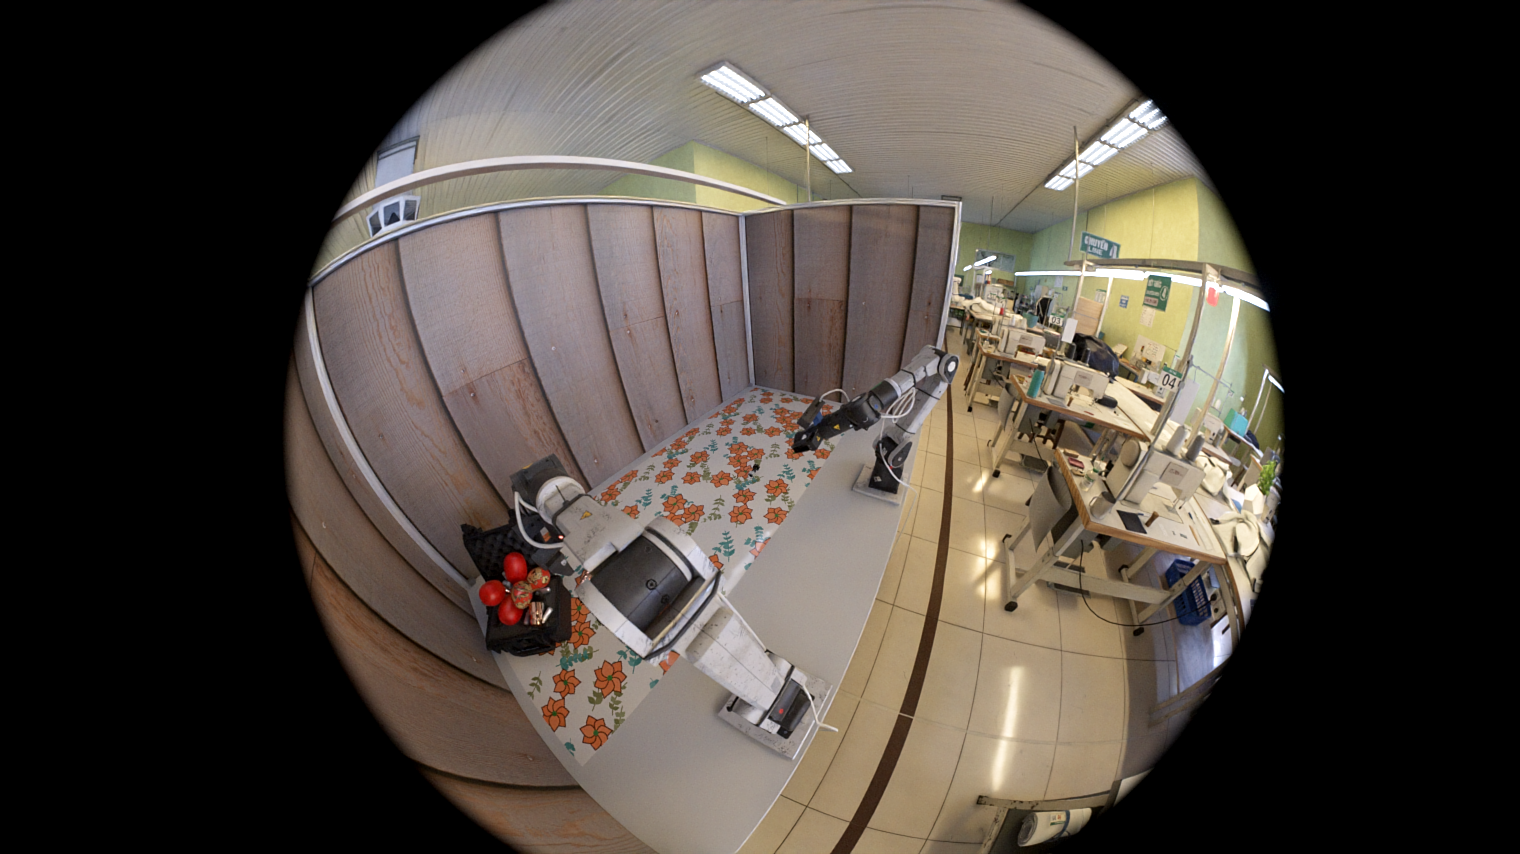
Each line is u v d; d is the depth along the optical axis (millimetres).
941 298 879
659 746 288
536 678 336
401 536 279
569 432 722
